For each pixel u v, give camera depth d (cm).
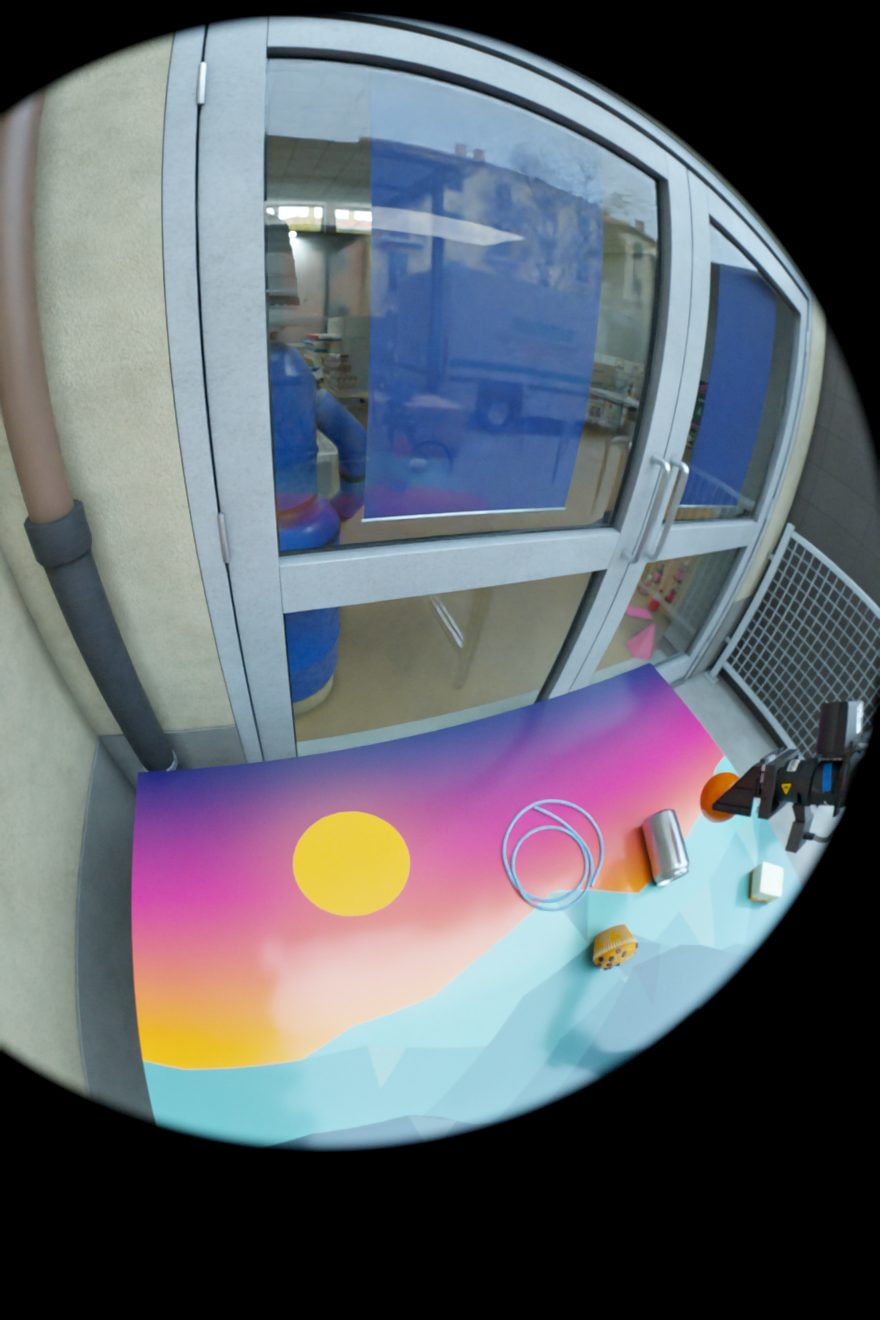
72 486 62.6
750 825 39.5
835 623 85.3
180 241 44.9
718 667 164.9
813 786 18.2
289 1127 16.4
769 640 129.0
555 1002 28.3
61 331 47.9
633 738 63.1
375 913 43.9
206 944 39.3
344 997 33.7
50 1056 23.6
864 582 69.1
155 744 89.0
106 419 57.9
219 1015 30.7
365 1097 20.7
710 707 154.3
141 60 20.9
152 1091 18.6
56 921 50.4
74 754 82.7
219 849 51.7
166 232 43.5
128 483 64.9
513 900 43.0
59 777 72.7
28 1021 26.1
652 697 70.7
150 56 20.8
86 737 91.7
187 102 29.7
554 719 69.6
